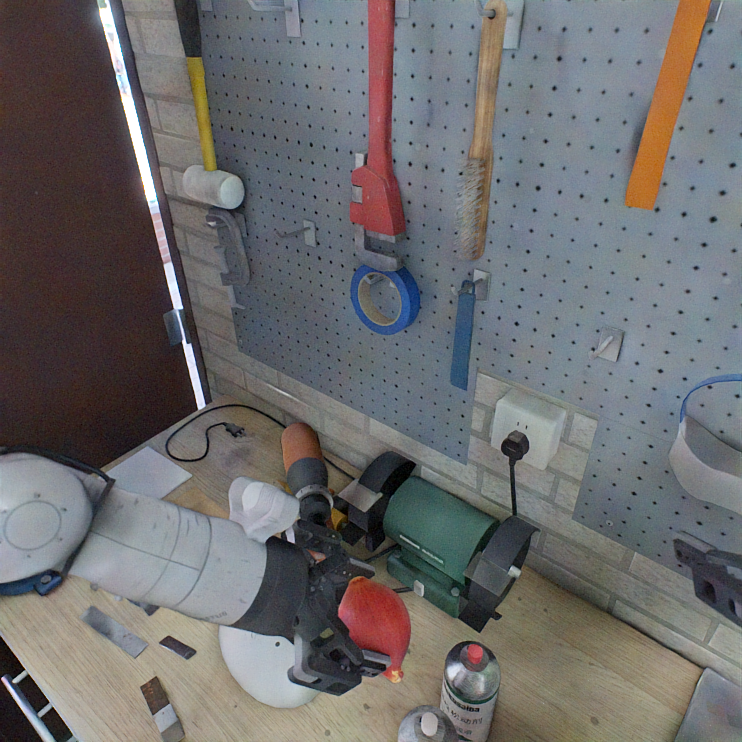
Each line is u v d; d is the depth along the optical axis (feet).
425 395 3.045
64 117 3.390
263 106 2.841
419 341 2.889
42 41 3.183
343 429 3.840
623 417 2.344
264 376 4.171
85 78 3.414
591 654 2.771
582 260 2.151
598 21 1.780
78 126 3.467
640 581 2.797
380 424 3.542
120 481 3.746
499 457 3.012
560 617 2.928
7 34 3.050
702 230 1.855
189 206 3.793
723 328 1.949
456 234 2.222
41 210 3.455
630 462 2.422
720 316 1.938
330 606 1.601
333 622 1.573
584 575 3.013
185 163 3.602
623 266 2.065
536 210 2.175
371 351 3.163
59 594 3.093
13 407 3.719
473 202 2.109
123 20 3.337
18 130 3.226
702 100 1.704
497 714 2.556
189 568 1.314
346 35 2.362
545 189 2.118
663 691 2.633
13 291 3.481
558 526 2.969
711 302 1.936
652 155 1.728
